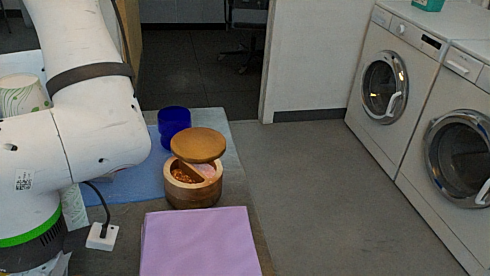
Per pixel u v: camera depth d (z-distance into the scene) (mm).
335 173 2239
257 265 597
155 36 4042
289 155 2363
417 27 1881
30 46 3595
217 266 592
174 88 3041
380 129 2273
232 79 3251
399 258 1737
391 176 2198
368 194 2098
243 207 706
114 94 464
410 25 1928
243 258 608
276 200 2012
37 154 411
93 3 495
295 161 2314
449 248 1773
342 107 2736
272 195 2043
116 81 472
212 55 3686
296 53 2393
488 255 1552
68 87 450
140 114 497
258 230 739
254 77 3314
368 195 2091
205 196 755
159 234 639
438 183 1753
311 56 2429
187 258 600
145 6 3985
